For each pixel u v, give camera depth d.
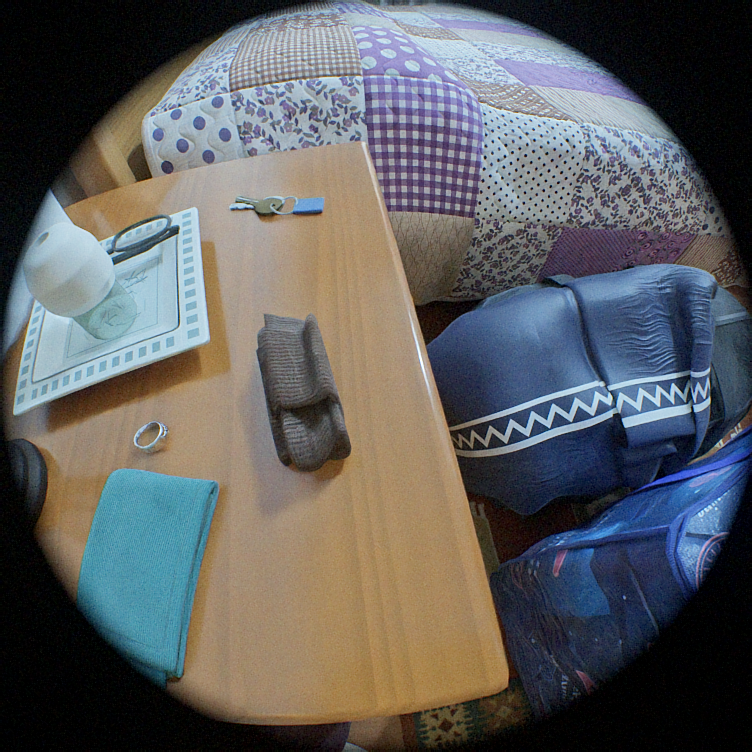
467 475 0.465
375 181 0.322
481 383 0.426
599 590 0.240
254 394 0.211
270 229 0.289
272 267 0.265
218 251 0.278
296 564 0.164
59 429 0.202
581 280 0.441
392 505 0.177
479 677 0.137
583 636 0.259
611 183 0.554
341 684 0.138
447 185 0.530
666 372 0.383
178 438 0.198
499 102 0.506
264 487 0.183
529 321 0.416
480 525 0.682
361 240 0.277
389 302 0.244
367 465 0.188
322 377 0.166
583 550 0.265
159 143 0.429
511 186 0.547
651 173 0.542
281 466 0.189
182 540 0.159
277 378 0.176
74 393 0.215
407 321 0.236
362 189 0.313
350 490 0.182
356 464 0.188
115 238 0.251
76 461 0.191
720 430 0.443
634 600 0.200
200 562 0.163
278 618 0.152
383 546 0.168
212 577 0.161
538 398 0.399
